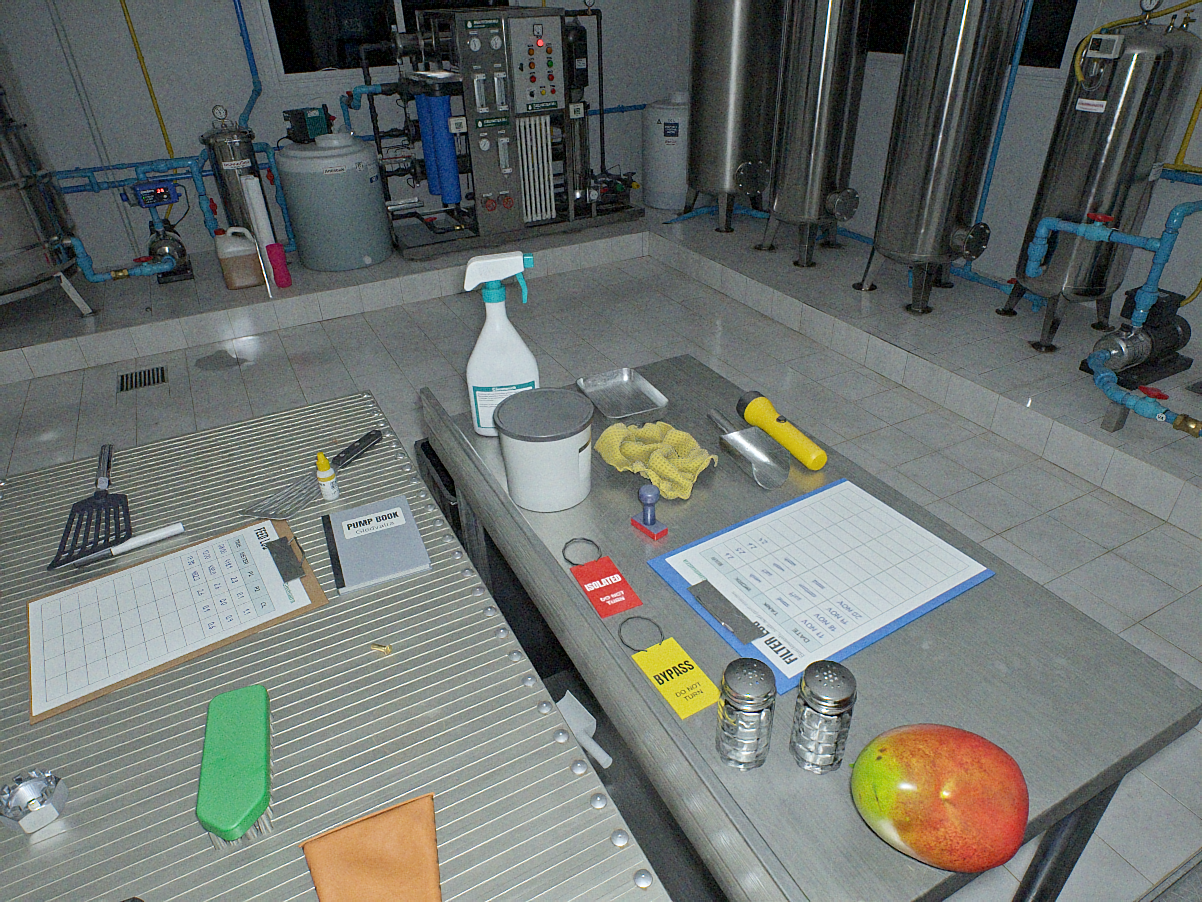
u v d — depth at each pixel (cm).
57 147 385.6
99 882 66.4
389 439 128.8
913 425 278.9
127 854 68.5
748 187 422.7
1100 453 239.5
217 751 72.3
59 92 376.1
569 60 416.1
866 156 414.6
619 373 127.2
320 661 87.3
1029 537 223.1
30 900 65.3
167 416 302.1
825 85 344.0
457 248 419.8
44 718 81.3
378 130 424.1
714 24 390.6
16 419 303.8
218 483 119.1
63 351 335.7
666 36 507.1
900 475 252.0
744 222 454.1
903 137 306.9
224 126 375.6
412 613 93.3
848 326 322.7
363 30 425.8
